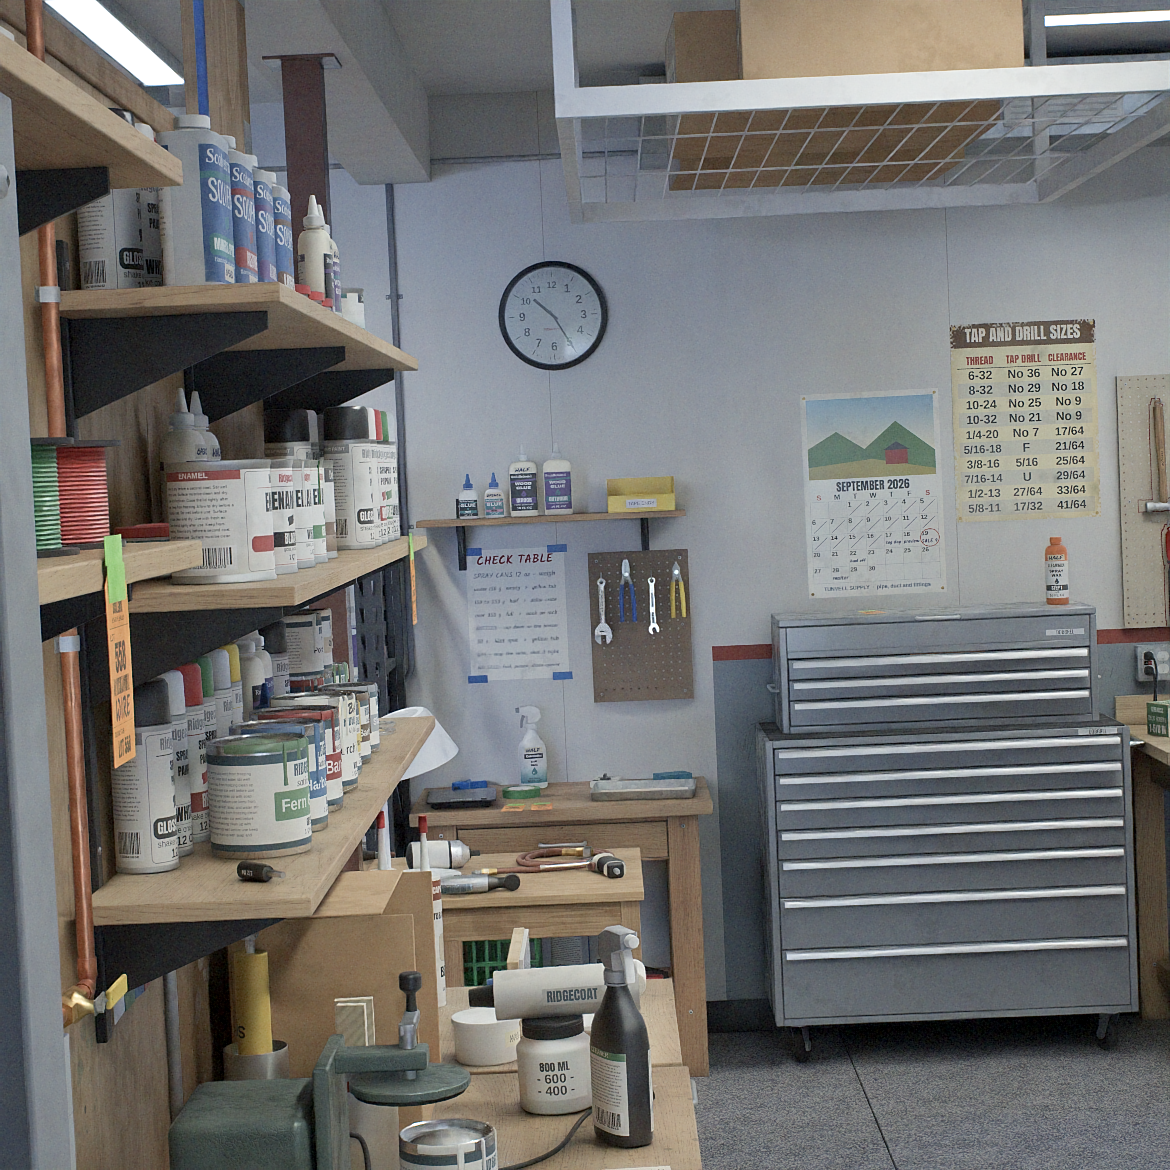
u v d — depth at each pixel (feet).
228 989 10.310
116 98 8.631
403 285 23.123
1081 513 23.176
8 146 2.067
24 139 4.751
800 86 13.247
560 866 16.167
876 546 23.211
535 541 23.244
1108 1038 22.041
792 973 21.853
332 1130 7.554
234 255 8.077
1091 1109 20.197
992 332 23.090
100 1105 7.741
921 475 23.170
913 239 23.055
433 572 23.269
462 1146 8.386
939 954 21.831
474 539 23.248
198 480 7.641
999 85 13.237
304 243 10.761
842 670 22.094
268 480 7.784
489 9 18.846
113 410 8.424
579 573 23.257
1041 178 18.998
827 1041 22.942
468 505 22.715
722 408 23.158
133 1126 8.236
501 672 23.308
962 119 15.599
